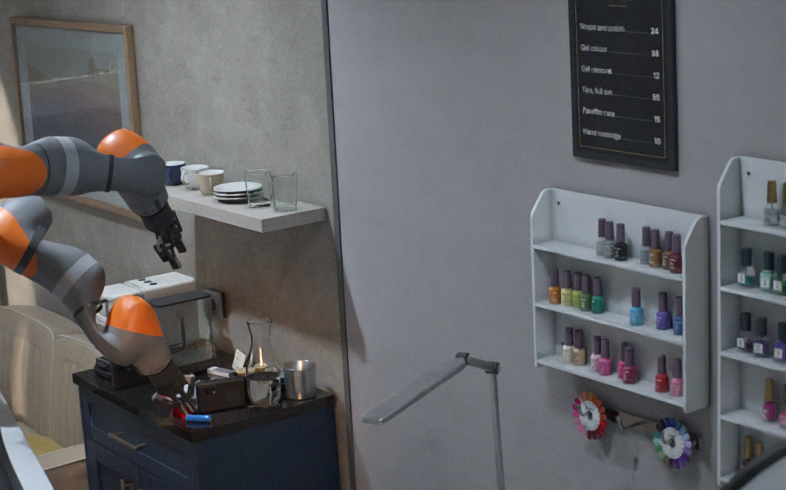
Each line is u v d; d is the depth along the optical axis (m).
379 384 4.208
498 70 3.604
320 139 4.238
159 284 4.633
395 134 3.963
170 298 4.596
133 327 3.958
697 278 3.163
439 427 4.022
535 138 3.541
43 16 5.525
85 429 4.699
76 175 3.583
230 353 4.834
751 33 2.987
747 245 3.071
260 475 4.269
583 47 3.347
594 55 3.325
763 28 2.961
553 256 3.541
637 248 3.321
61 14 5.404
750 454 3.123
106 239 5.404
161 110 4.930
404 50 3.875
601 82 3.322
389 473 4.242
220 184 4.463
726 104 3.070
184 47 4.747
